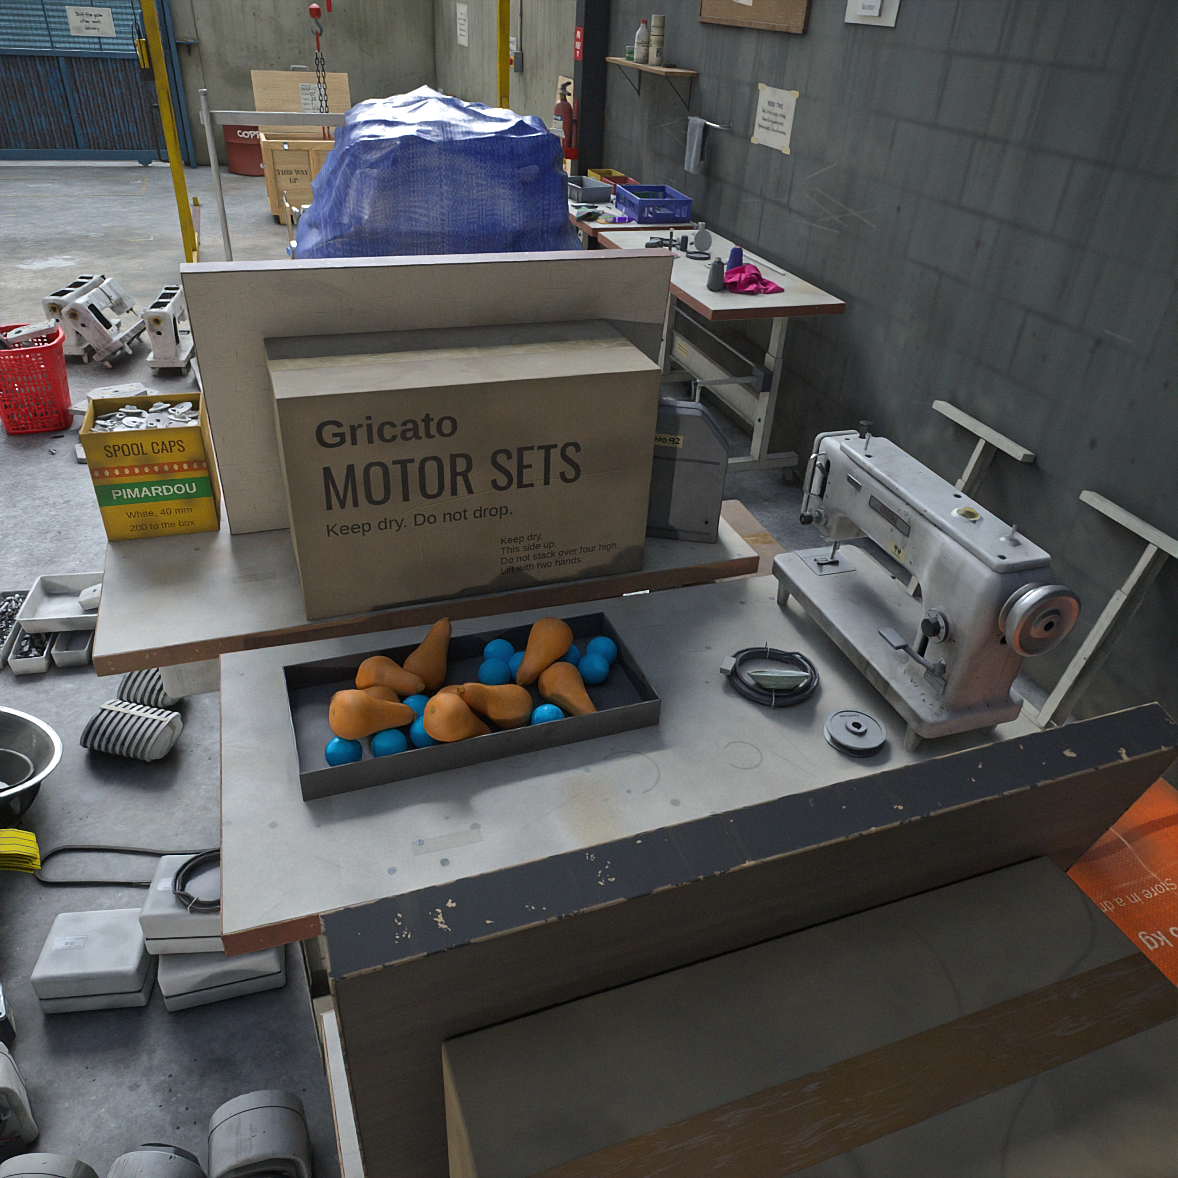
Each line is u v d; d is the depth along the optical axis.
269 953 1.786
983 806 0.627
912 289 3.107
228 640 1.527
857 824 0.591
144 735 2.286
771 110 3.756
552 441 1.549
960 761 0.638
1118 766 0.662
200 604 1.596
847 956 0.659
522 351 1.580
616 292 1.738
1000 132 2.660
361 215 1.907
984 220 2.764
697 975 0.640
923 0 2.874
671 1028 0.607
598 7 5.113
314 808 1.223
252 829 1.187
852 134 3.292
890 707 1.462
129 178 8.500
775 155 3.777
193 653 1.517
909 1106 0.572
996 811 0.642
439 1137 0.745
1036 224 2.585
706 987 0.633
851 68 3.247
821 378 3.687
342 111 7.446
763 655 1.548
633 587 1.767
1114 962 0.667
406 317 1.632
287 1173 1.417
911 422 3.207
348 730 1.234
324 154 7.164
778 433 4.059
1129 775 0.685
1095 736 0.670
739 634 1.607
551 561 1.680
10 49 8.204
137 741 2.274
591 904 0.529
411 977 0.512
